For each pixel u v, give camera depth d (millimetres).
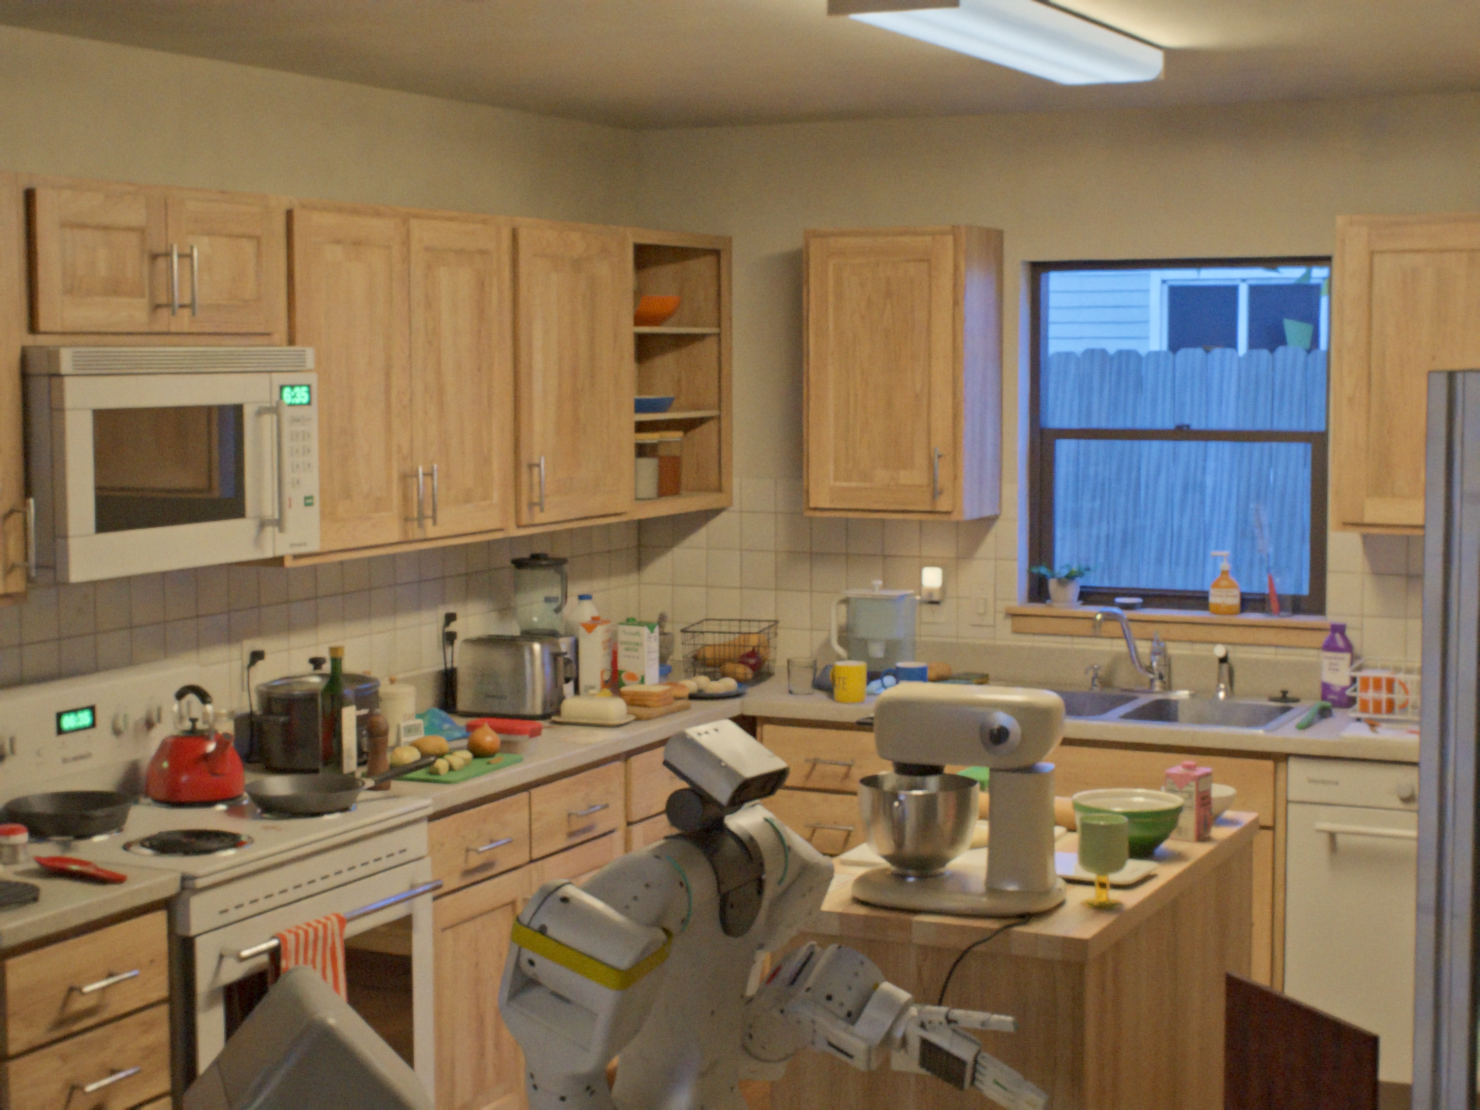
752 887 2686
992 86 5820
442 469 5521
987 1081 2653
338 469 5154
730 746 2651
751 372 6885
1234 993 2654
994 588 6614
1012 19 4221
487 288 5675
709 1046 2661
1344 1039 2464
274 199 4951
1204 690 6365
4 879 4177
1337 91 5957
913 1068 3896
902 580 6734
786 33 4821
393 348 5329
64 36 4819
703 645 6927
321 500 5109
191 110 5181
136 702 4950
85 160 4886
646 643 6291
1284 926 5744
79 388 4305
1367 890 5633
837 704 6187
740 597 6957
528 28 4735
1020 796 3903
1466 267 5704
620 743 5677
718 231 6896
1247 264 6336
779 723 6266
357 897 4684
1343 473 5864
